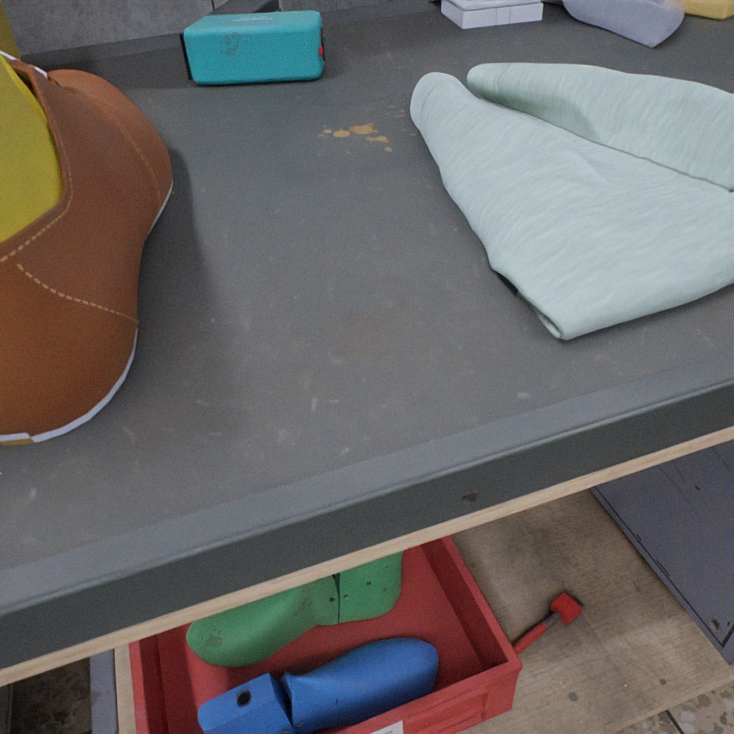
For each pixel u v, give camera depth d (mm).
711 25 552
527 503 230
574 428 211
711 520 591
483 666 804
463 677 799
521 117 391
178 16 774
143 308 276
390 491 197
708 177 322
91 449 215
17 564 183
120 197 270
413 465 202
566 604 857
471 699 727
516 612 874
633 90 355
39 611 177
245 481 201
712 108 327
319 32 478
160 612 195
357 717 752
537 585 902
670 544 659
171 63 554
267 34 470
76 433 221
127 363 237
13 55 533
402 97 458
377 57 535
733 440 539
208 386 236
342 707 742
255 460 208
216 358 248
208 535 187
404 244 305
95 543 187
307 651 835
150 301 280
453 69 500
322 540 200
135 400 232
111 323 220
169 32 781
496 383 229
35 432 214
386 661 775
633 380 226
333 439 213
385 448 208
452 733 752
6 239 178
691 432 234
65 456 213
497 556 940
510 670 698
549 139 307
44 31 740
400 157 380
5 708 949
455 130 342
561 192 268
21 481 206
